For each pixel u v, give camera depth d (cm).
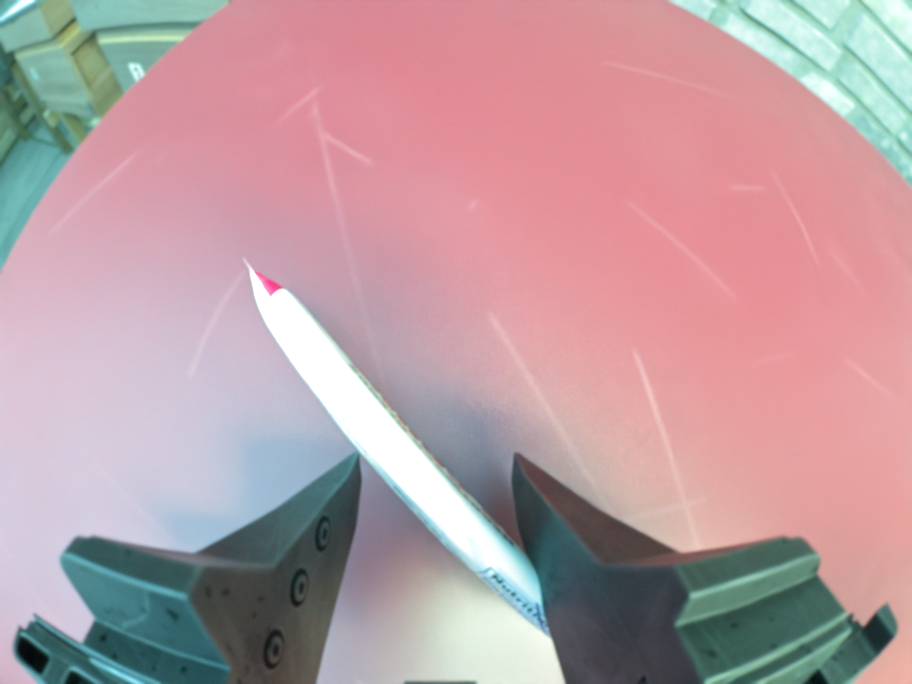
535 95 20.5
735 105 23.4
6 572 9.1
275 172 17.3
